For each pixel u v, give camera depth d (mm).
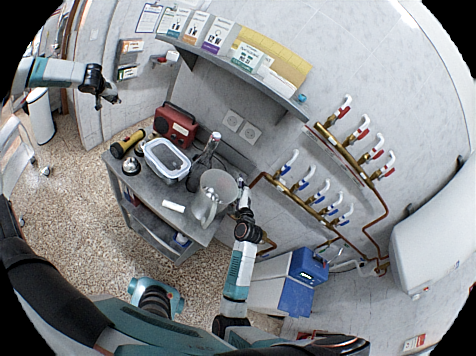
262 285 1035
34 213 444
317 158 639
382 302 542
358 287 830
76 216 804
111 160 473
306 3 260
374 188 536
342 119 497
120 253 917
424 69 168
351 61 348
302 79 435
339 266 998
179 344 84
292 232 995
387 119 401
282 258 1085
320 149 610
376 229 710
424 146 346
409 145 395
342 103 461
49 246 475
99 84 258
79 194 907
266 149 711
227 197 675
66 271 505
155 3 561
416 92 258
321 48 367
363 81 372
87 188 988
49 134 759
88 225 851
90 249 765
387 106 374
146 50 1008
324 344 93
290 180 762
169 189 554
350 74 381
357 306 705
